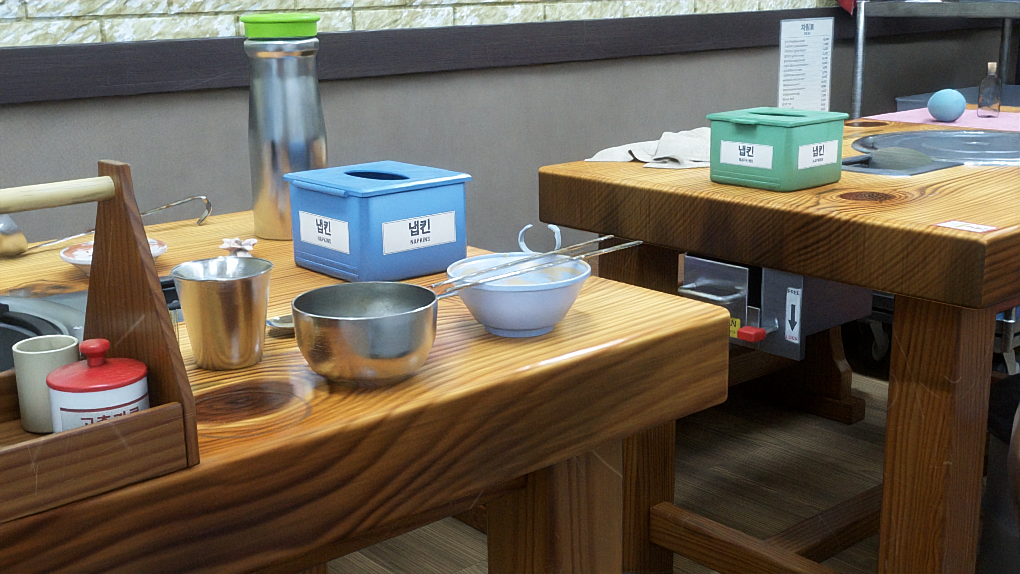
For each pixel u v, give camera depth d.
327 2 2.075
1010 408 1.585
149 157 1.915
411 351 0.834
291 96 1.299
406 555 2.169
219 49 1.938
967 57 3.463
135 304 0.726
